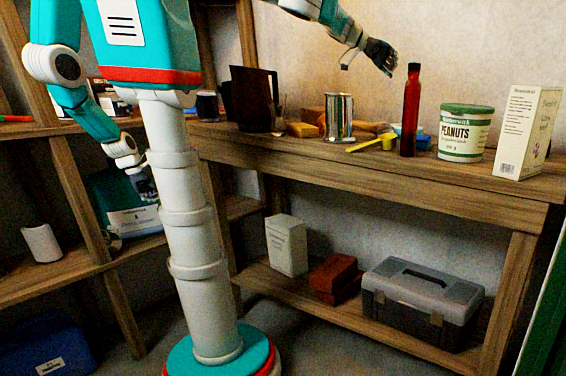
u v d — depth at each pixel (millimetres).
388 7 1174
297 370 1416
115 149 938
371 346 1561
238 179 1857
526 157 787
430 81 1211
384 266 1338
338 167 1015
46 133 976
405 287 1222
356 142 1098
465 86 1167
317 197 1660
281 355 1483
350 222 1633
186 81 813
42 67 750
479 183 842
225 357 1204
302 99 1474
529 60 1057
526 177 831
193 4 1463
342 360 1478
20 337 1173
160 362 1414
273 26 1394
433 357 1198
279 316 1707
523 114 748
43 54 740
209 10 1499
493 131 1186
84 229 1131
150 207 1361
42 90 947
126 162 964
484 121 886
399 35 1195
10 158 1153
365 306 1346
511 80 1100
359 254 1690
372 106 1345
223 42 1535
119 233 1269
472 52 1116
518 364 830
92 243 1155
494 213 861
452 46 1135
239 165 1196
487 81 1131
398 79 1258
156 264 1686
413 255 1548
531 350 748
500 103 1141
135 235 1362
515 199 824
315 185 1636
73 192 1071
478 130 892
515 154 787
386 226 1549
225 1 1397
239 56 1528
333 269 1425
